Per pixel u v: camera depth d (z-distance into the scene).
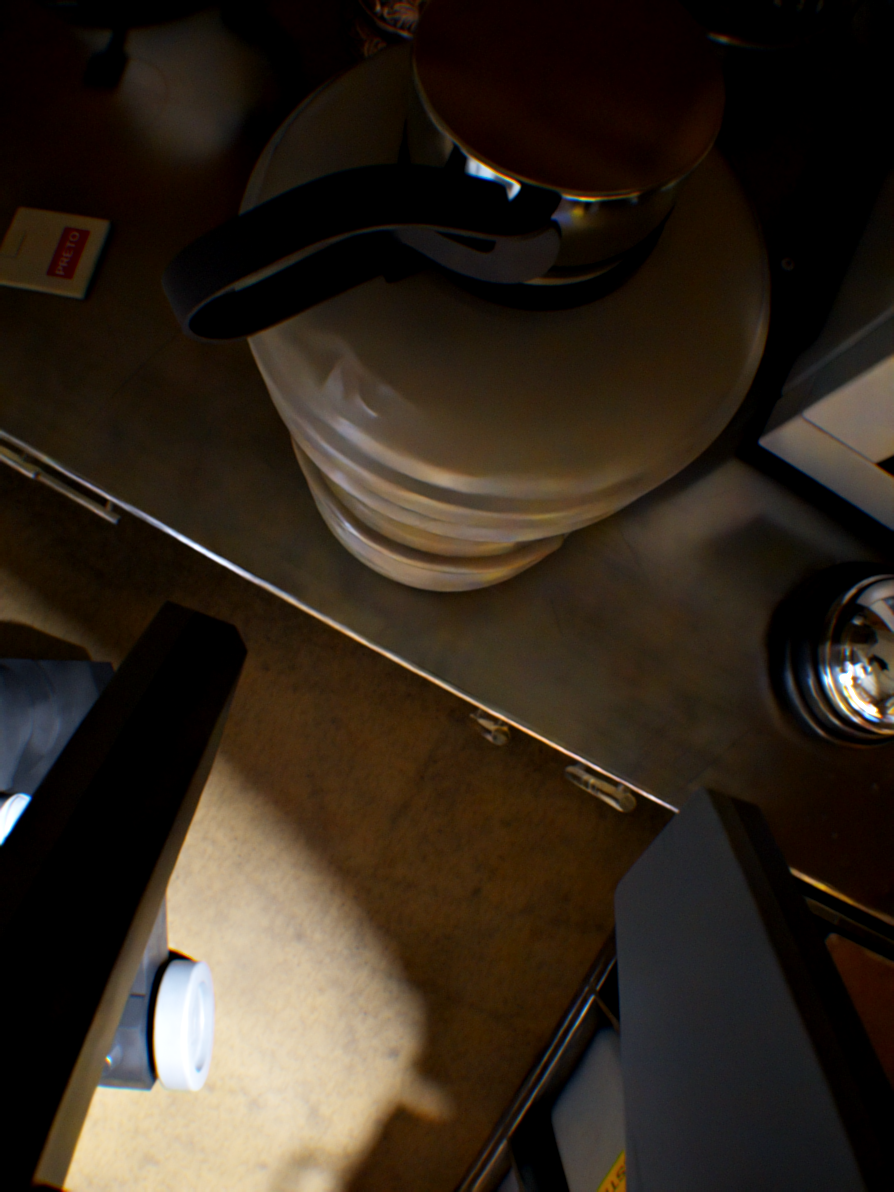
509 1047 1.247
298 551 0.393
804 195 0.427
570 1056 1.216
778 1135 0.053
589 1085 1.122
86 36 0.410
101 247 0.395
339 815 1.262
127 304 0.398
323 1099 1.219
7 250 0.391
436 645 0.394
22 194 0.399
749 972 0.065
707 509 0.409
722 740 0.399
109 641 1.261
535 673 0.396
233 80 0.413
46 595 1.260
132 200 0.403
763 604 0.406
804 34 0.333
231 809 1.252
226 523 0.392
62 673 1.087
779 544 0.410
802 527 0.412
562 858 1.279
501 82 0.117
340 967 1.241
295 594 0.391
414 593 0.395
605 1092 1.063
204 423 0.395
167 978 1.088
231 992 1.226
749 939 0.067
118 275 0.399
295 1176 1.203
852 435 0.339
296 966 1.237
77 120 0.405
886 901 0.398
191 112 0.410
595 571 0.402
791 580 0.409
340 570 0.394
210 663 0.069
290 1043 1.225
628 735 0.396
